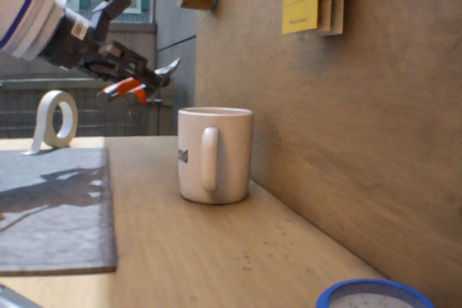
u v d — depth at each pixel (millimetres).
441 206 215
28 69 1896
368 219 286
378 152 273
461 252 199
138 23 1997
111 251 287
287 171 418
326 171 343
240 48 549
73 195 417
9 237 298
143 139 812
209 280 262
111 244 300
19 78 1847
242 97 547
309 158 372
